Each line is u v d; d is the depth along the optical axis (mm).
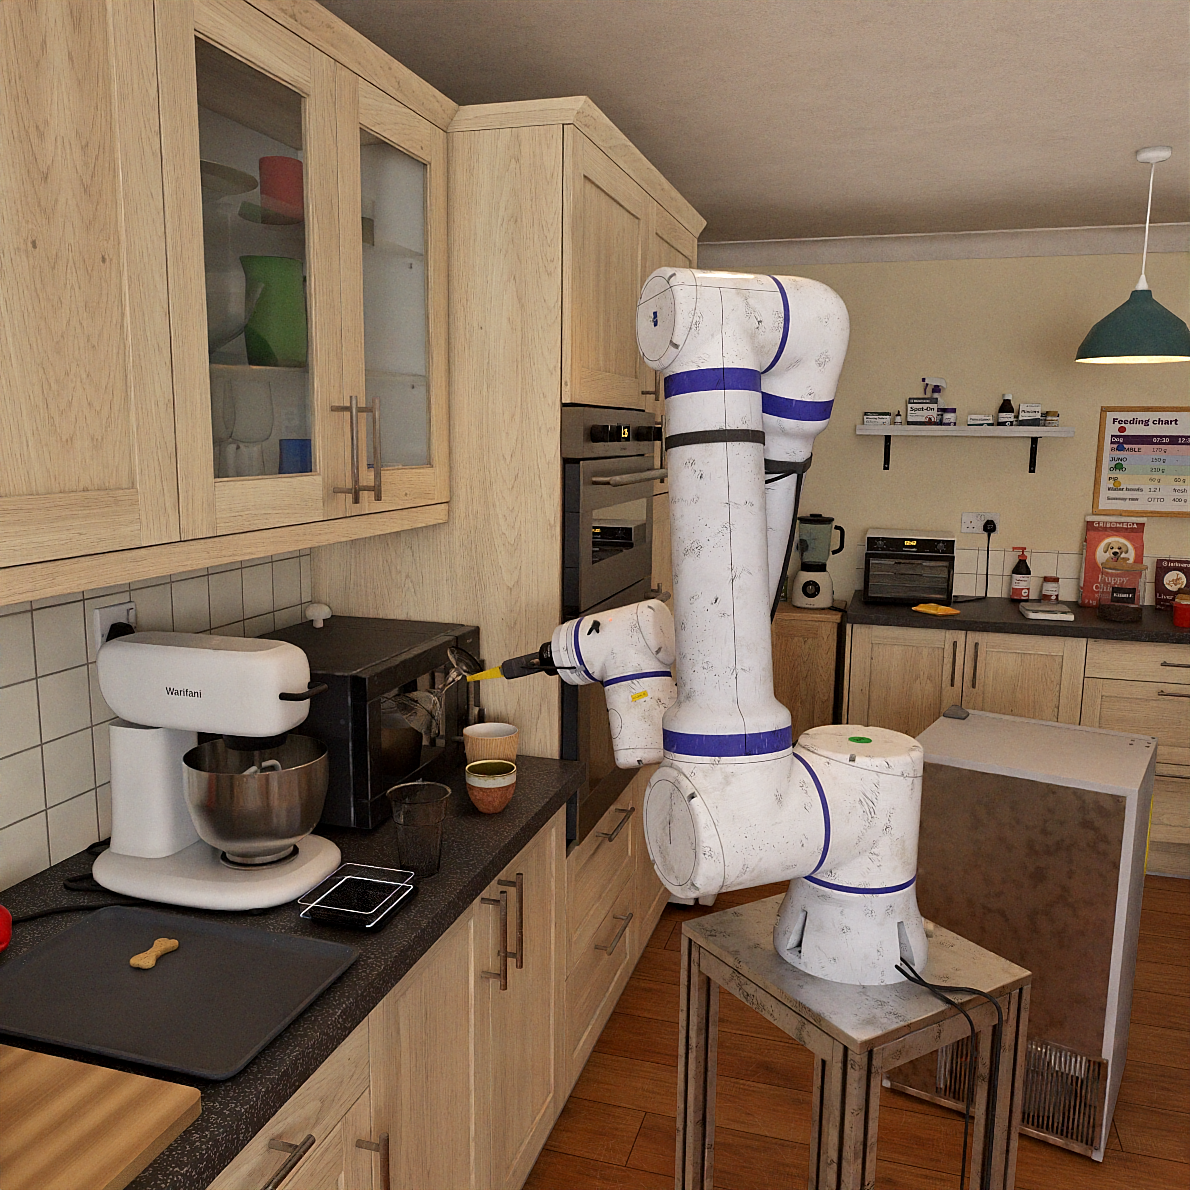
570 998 2219
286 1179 1169
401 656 1790
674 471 1246
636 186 2362
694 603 1231
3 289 1047
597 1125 2379
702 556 1222
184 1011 1179
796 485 1375
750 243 4280
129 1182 912
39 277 1089
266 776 1410
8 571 1069
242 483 1430
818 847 1245
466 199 1990
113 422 1202
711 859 1185
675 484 1246
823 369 1291
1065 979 2248
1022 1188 2195
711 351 1210
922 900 2399
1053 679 3723
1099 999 2215
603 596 2193
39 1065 1049
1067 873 2219
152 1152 939
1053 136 2740
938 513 4296
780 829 1219
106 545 1192
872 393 4303
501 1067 1829
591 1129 2365
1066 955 2241
